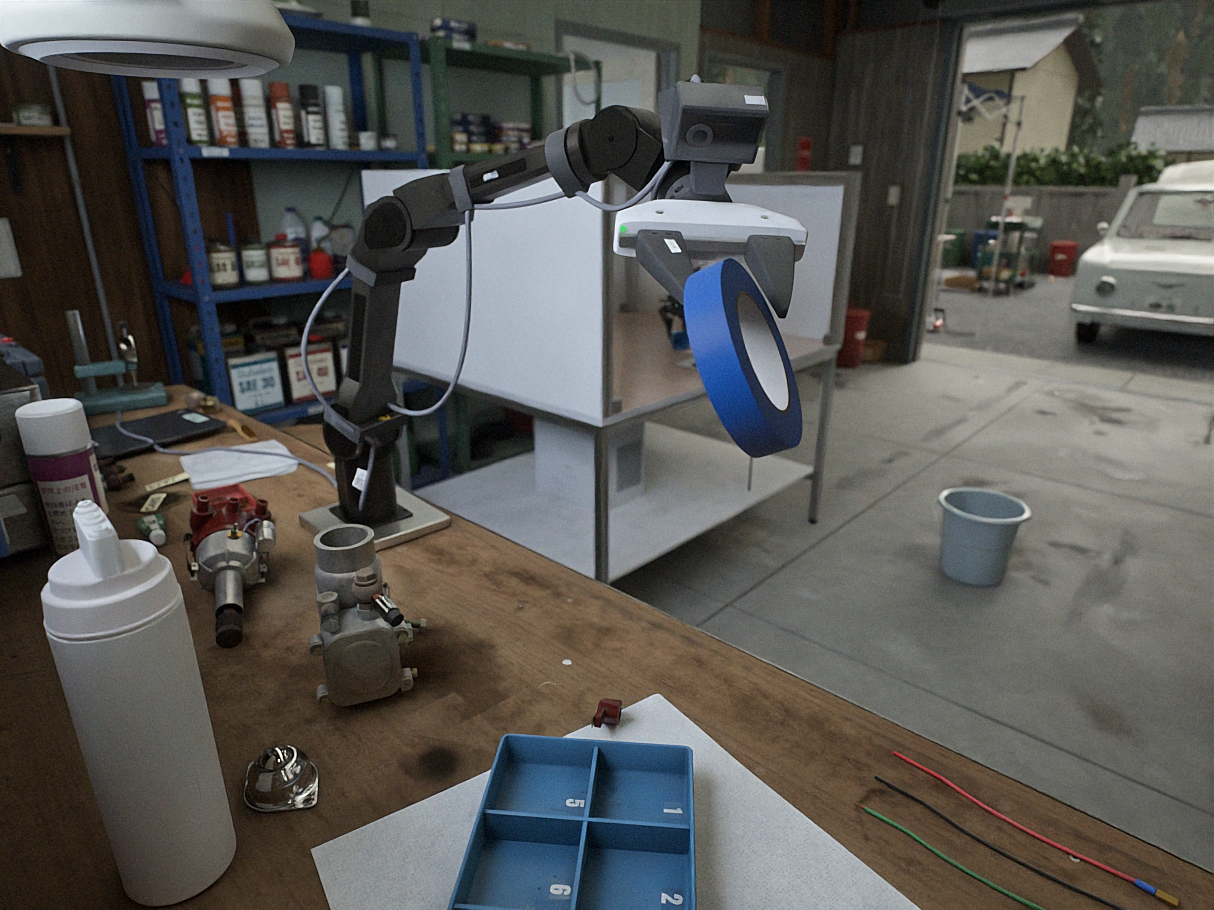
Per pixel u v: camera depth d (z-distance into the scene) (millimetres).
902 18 5239
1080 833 541
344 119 2575
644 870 506
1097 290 5815
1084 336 6275
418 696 685
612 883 496
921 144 4960
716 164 581
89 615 410
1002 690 2062
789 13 5128
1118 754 1832
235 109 2556
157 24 471
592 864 510
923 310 5575
